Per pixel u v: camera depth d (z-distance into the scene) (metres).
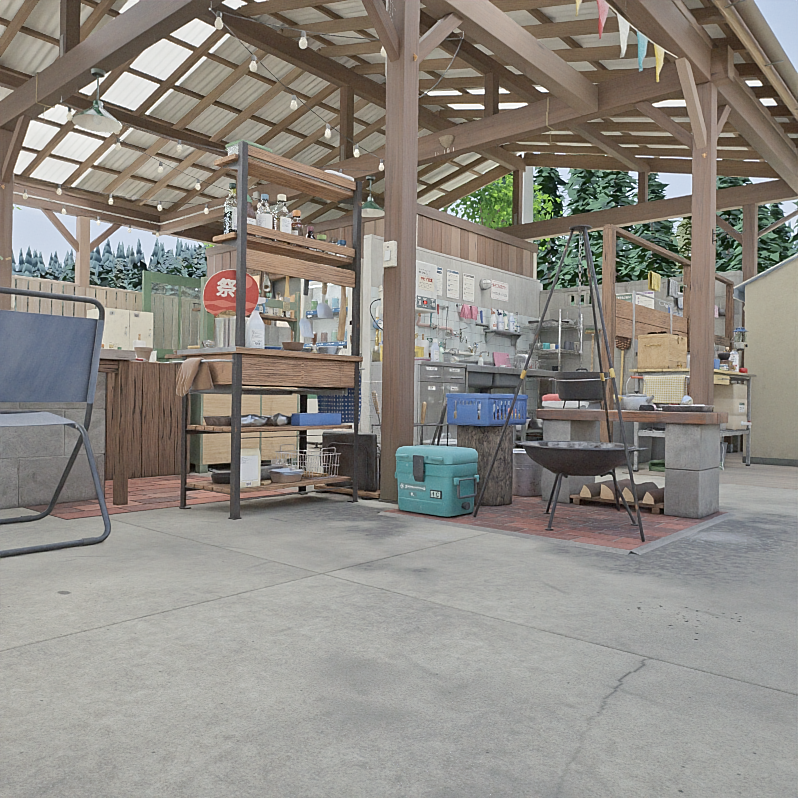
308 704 1.163
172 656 1.367
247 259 2.938
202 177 8.560
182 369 2.986
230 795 0.892
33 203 7.737
